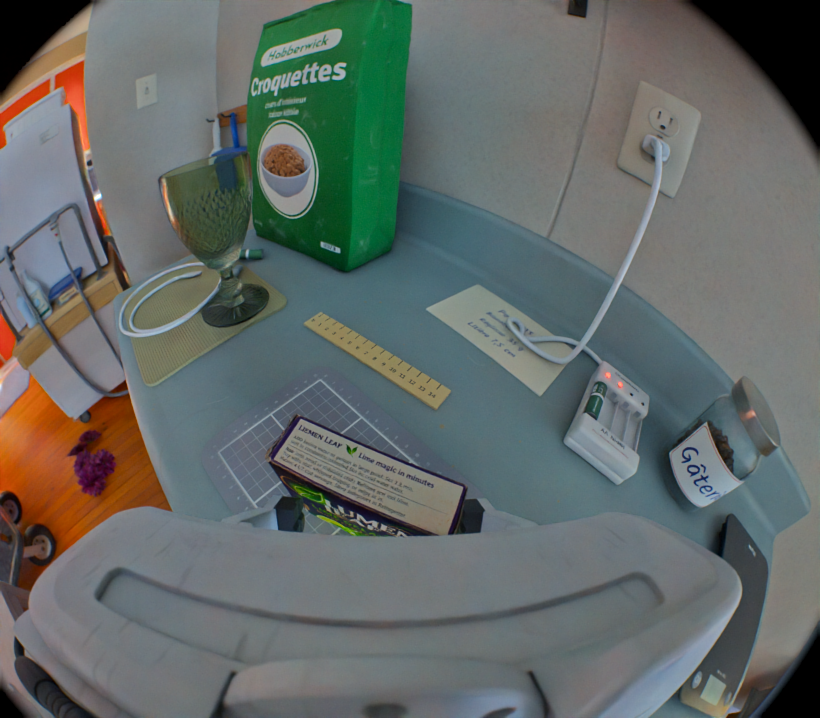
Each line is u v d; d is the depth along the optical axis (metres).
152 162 0.552
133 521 0.070
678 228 0.175
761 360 0.147
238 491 0.179
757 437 0.105
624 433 0.215
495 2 0.112
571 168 0.225
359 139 0.227
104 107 0.276
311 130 0.228
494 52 0.174
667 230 0.186
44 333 0.612
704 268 0.172
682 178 0.140
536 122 0.214
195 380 0.234
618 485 0.203
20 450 0.785
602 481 0.205
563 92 0.168
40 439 0.876
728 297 0.161
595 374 0.257
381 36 0.143
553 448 0.222
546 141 0.223
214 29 0.306
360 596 0.059
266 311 0.291
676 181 0.145
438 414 0.235
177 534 0.071
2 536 0.292
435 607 0.055
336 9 0.122
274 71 0.195
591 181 0.219
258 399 0.228
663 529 0.064
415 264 0.380
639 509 0.188
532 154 0.245
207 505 0.171
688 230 0.167
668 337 0.231
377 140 0.241
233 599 0.051
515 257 0.328
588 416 0.210
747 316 0.148
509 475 0.206
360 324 0.293
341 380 0.245
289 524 0.119
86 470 0.775
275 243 0.401
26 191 0.285
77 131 0.381
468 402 0.245
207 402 0.221
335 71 0.171
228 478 0.183
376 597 0.059
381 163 0.269
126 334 0.256
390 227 0.354
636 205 0.198
